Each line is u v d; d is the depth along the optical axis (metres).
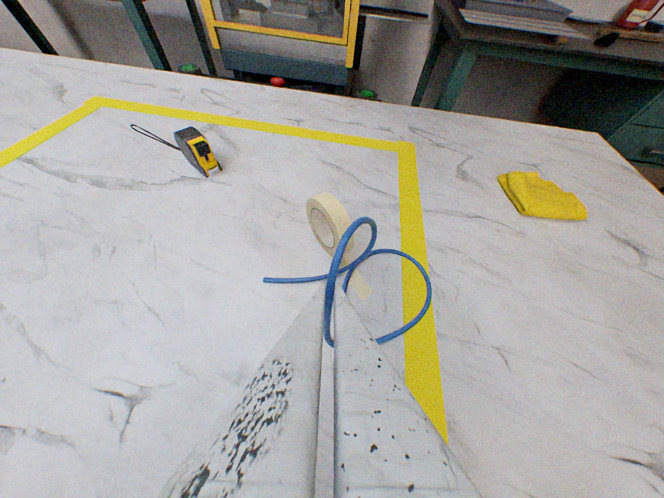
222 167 0.396
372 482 0.054
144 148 0.410
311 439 0.063
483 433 0.209
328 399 0.215
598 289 0.310
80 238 0.294
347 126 0.511
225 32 0.636
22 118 0.434
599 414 0.225
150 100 0.510
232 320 0.249
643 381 0.246
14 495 0.166
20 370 0.209
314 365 0.087
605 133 0.824
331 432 0.201
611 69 0.664
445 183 0.419
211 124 0.473
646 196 0.445
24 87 0.500
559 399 0.230
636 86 0.753
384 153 0.461
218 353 0.230
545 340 0.264
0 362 0.211
